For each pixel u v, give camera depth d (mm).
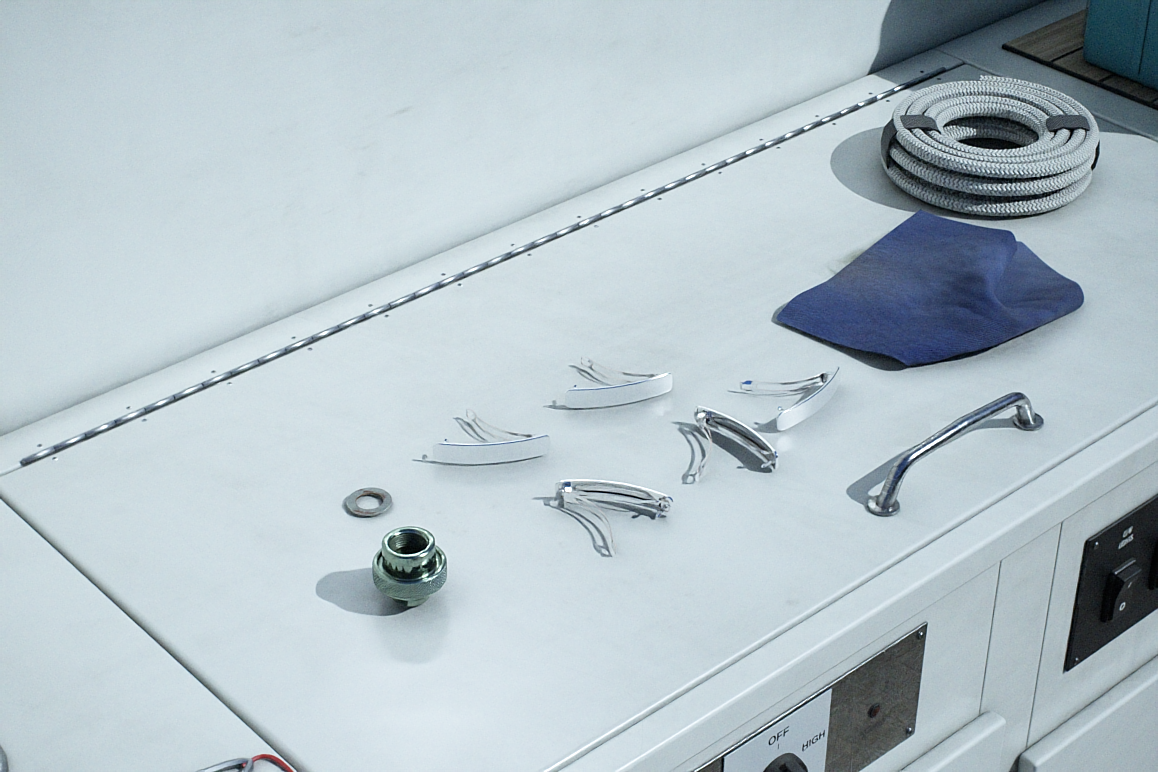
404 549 1390
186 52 1523
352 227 1704
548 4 1746
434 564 1376
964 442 1546
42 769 1260
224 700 1316
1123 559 1631
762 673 1333
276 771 1258
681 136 1930
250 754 1271
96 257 1546
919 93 1921
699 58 1901
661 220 1826
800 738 1408
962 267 1710
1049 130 1866
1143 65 2025
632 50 1837
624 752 1273
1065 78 2067
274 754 1271
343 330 1675
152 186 1553
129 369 1611
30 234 1499
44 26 1436
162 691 1318
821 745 1432
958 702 1553
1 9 1409
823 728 1424
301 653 1348
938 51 2119
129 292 1580
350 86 1640
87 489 1496
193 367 1629
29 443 1543
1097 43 2058
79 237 1529
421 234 1759
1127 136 1962
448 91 1712
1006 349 1652
